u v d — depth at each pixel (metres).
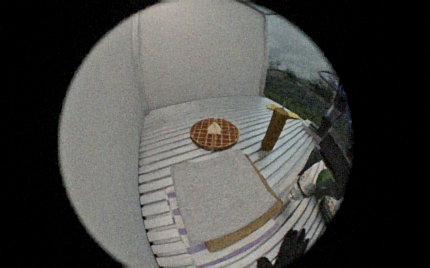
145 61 0.354
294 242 0.075
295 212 0.137
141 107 0.458
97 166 0.085
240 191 0.179
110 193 0.094
